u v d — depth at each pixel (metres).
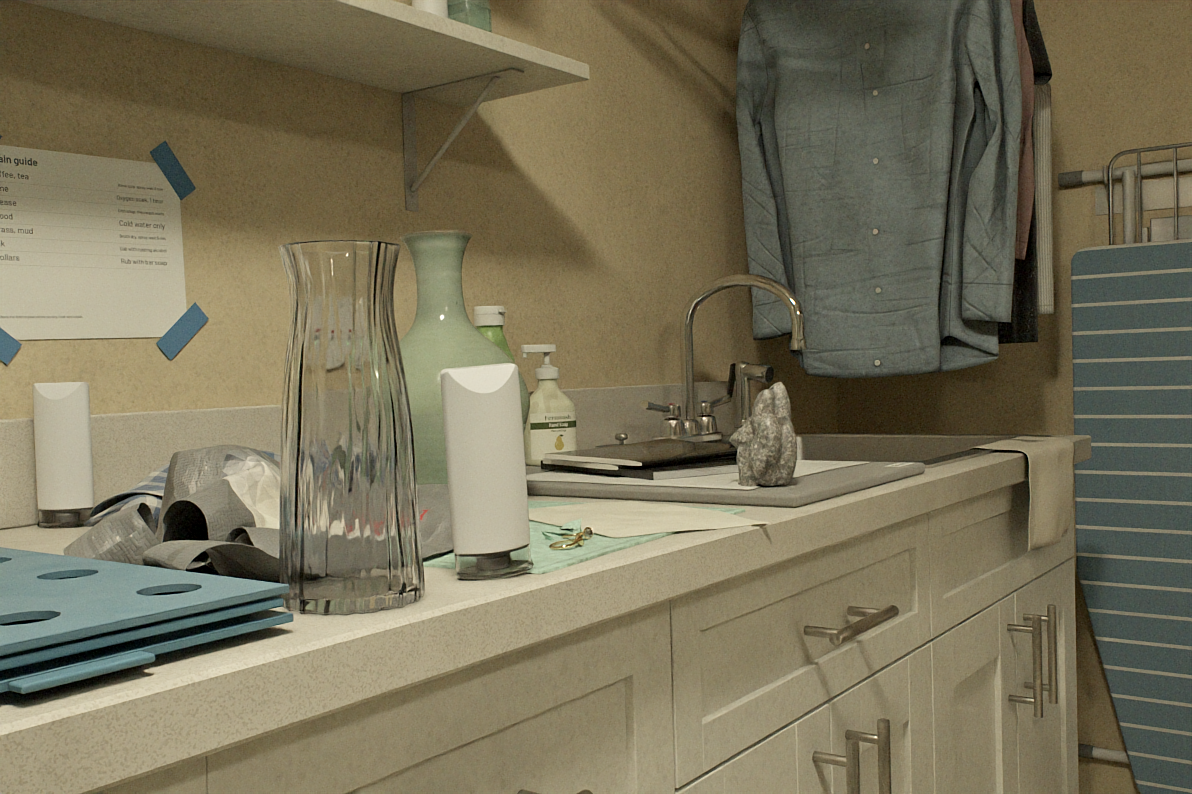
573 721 0.784
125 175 1.167
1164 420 2.096
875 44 1.922
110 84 1.156
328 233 1.383
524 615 0.691
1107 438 2.155
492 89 1.476
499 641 0.673
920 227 1.877
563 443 1.571
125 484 1.146
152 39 1.194
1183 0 2.119
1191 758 2.095
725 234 2.158
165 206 1.203
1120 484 2.145
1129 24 2.174
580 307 1.790
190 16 1.143
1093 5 2.210
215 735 0.516
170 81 1.211
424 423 1.027
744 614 0.979
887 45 1.907
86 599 0.561
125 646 0.524
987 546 1.509
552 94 1.736
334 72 1.370
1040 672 1.525
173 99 1.214
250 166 1.292
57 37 1.112
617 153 1.874
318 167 1.371
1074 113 2.239
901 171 1.918
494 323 1.486
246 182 1.288
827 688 1.093
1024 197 1.887
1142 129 2.169
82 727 0.465
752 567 0.922
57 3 1.092
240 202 1.281
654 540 0.861
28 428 1.067
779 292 1.758
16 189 1.077
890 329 1.915
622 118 1.886
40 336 1.095
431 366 1.036
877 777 1.208
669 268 1.999
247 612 0.563
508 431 0.711
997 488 1.439
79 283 1.126
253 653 0.545
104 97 1.151
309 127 1.361
